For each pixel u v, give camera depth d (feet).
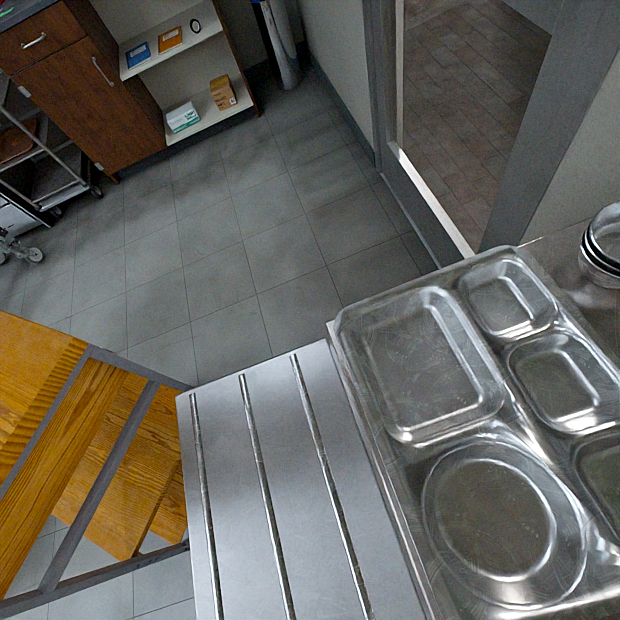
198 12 6.730
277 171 6.862
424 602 1.383
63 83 6.237
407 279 5.081
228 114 7.546
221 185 7.151
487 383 1.413
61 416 2.069
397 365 1.596
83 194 8.434
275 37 6.995
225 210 6.790
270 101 7.955
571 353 1.394
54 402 1.930
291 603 1.489
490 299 1.611
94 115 6.791
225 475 1.805
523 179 2.522
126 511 3.131
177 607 4.088
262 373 1.996
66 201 8.505
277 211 6.390
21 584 4.722
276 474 1.738
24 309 7.181
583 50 1.737
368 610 1.407
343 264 5.497
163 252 6.765
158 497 3.105
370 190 5.997
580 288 1.553
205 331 5.677
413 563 1.301
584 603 1.038
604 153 1.797
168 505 3.780
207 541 1.685
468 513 1.285
